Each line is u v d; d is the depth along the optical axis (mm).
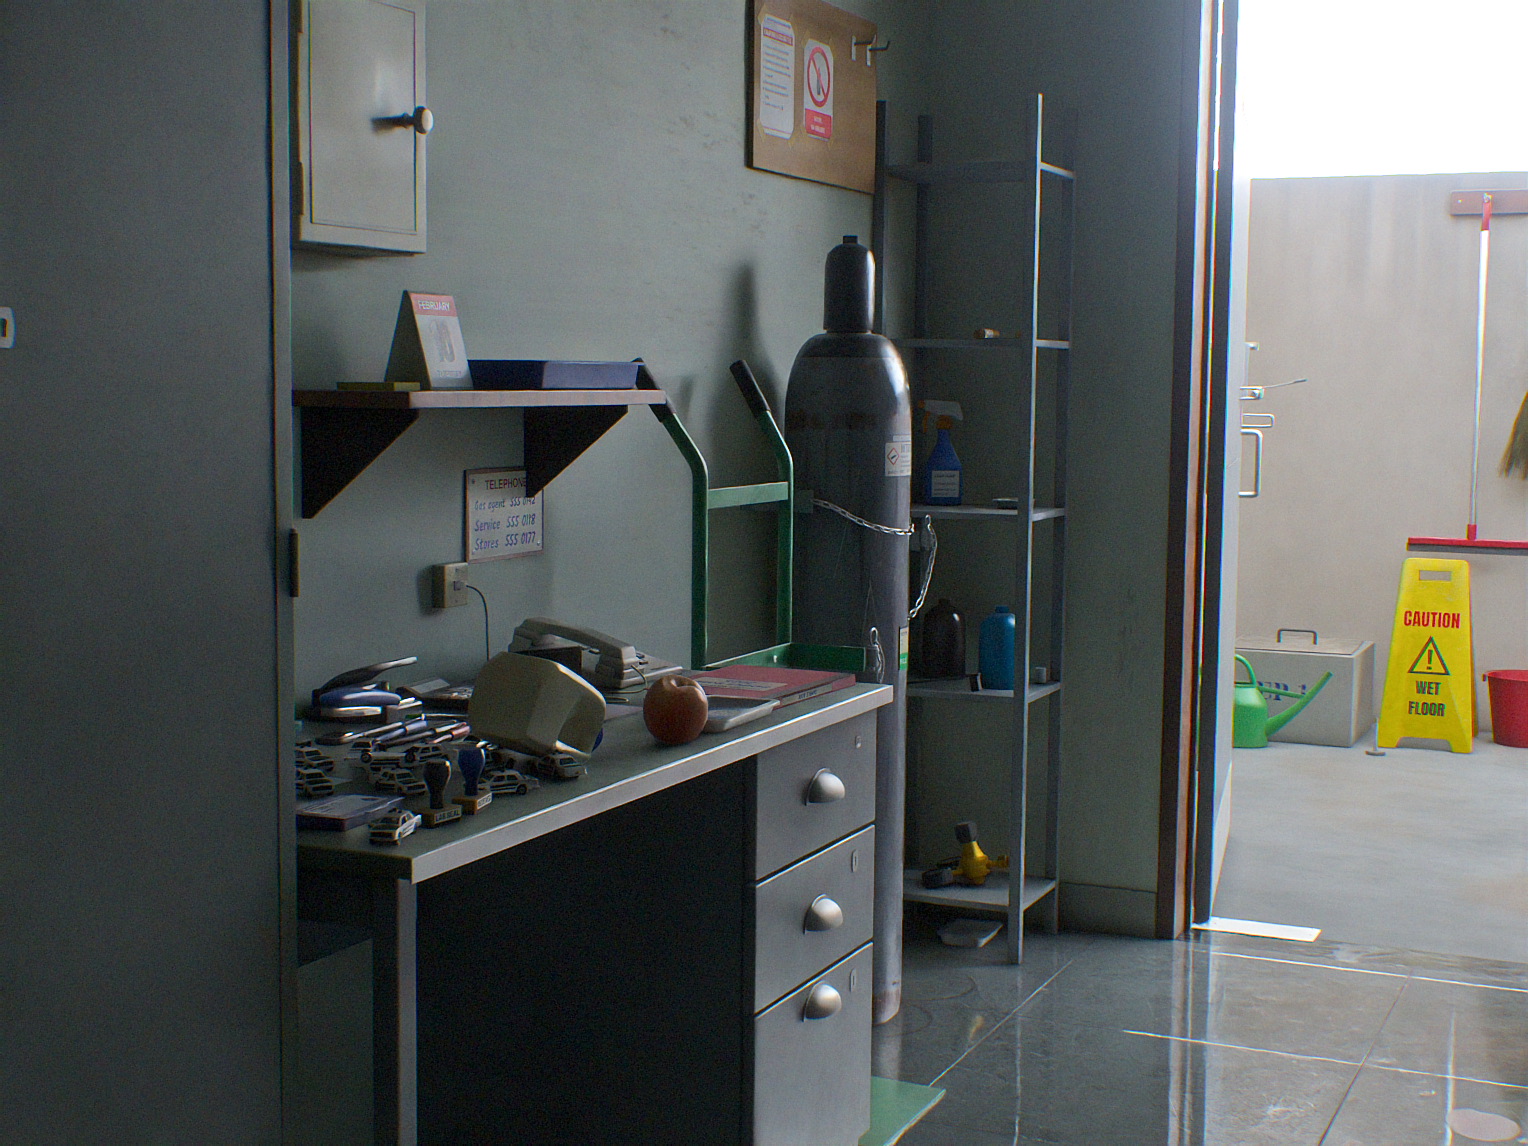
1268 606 7492
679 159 3503
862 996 2977
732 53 3667
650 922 2686
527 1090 2785
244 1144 1814
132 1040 1677
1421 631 6906
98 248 1597
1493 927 4633
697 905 2656
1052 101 4458
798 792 2729
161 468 1674
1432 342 7186
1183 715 4475
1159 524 4438
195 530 1716
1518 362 7077
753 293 3796
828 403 3746
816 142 3986
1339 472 7351
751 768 2611
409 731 2514
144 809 1676
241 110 1742
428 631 2888
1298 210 7335
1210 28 4387
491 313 2995
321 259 2627
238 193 1744
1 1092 1549
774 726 2614
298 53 2427
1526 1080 3620
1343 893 4925
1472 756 6744
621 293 3343
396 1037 1935
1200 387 4467
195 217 1696
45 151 1542
